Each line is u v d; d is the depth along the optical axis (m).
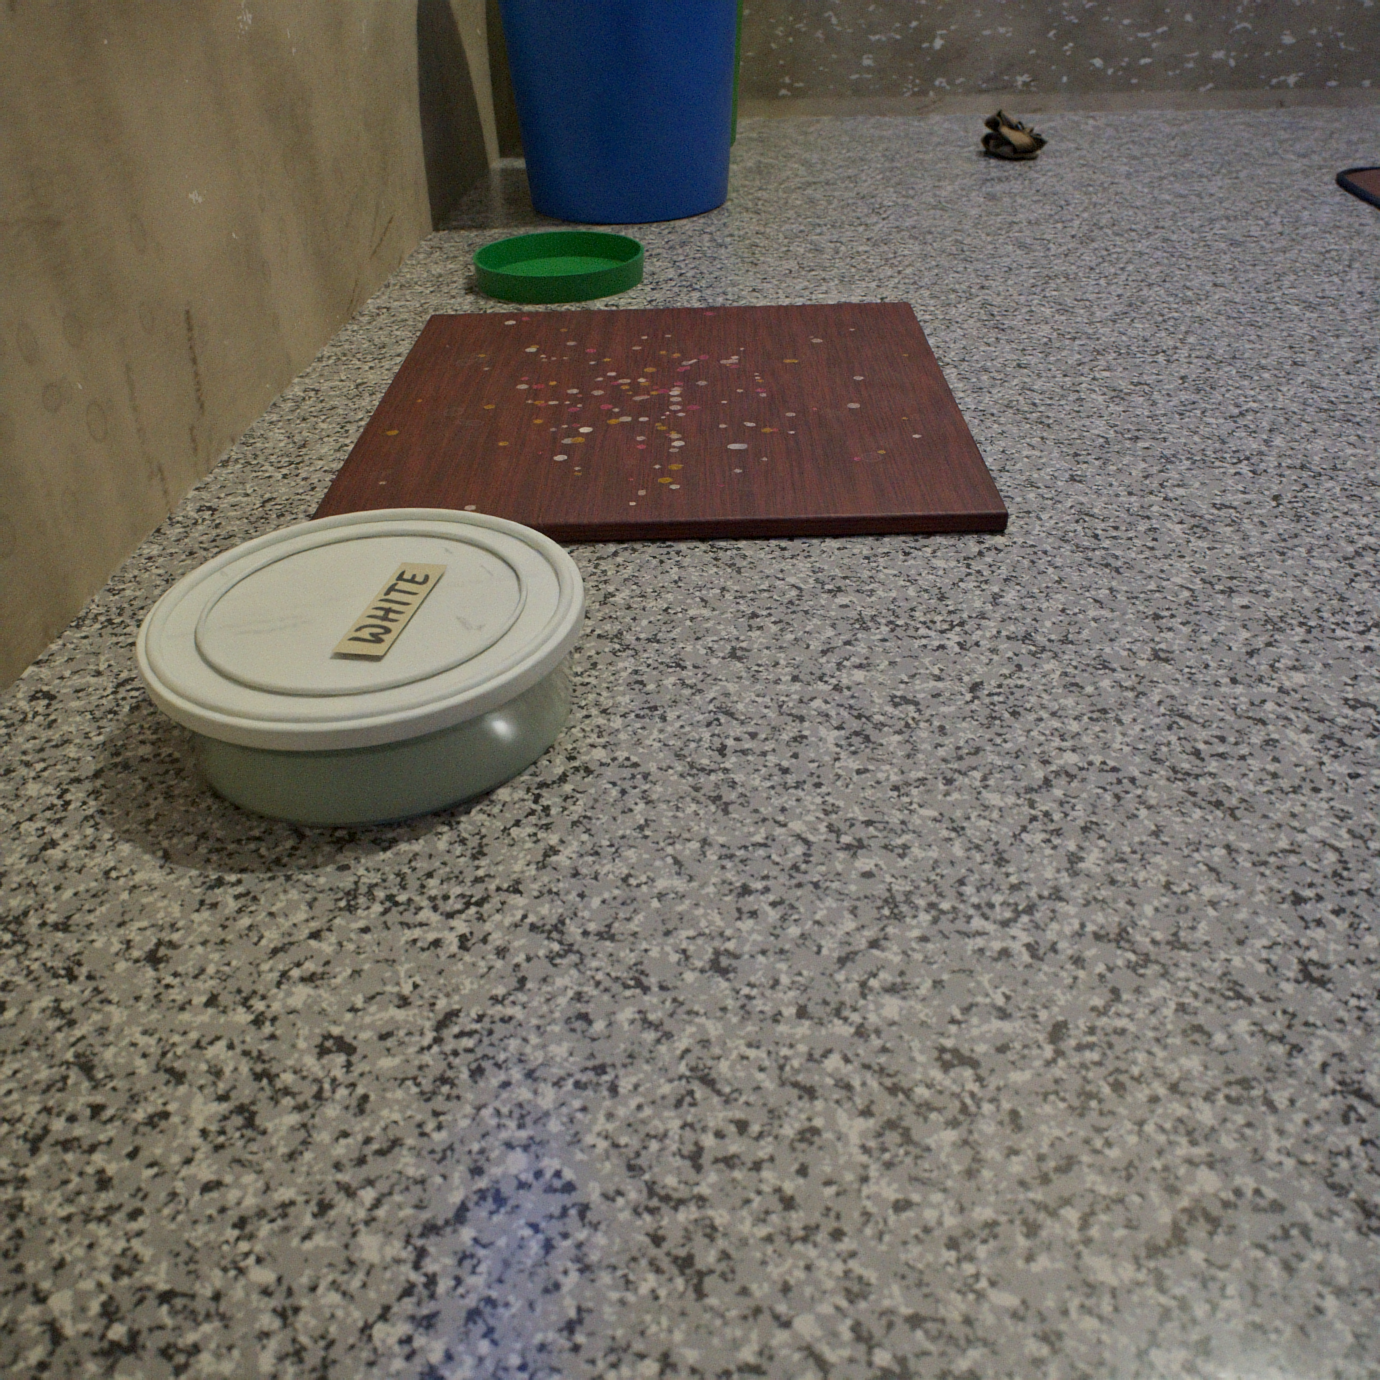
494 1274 0.303
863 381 0.775
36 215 0.545
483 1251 0.308
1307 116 1.546
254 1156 0.332
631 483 0.656
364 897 0.415
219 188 0.724
